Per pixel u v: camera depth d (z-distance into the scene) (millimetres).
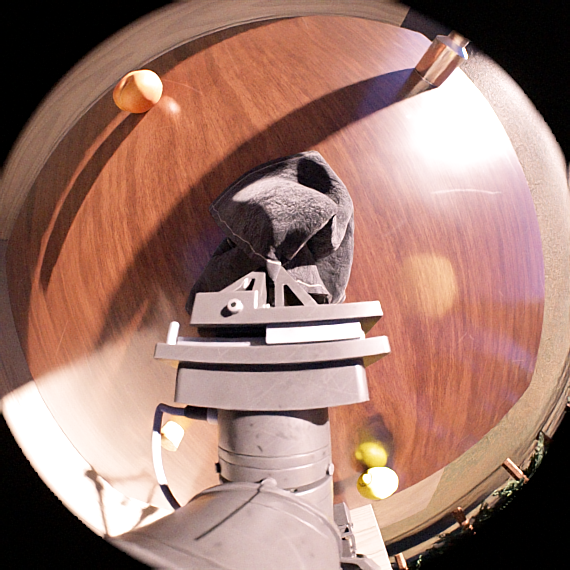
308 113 185
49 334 228
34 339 234
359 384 66
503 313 214
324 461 59
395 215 200
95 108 163
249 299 84
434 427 240
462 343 219
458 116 170
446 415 237
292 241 121
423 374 224
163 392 230
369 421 233
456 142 180
